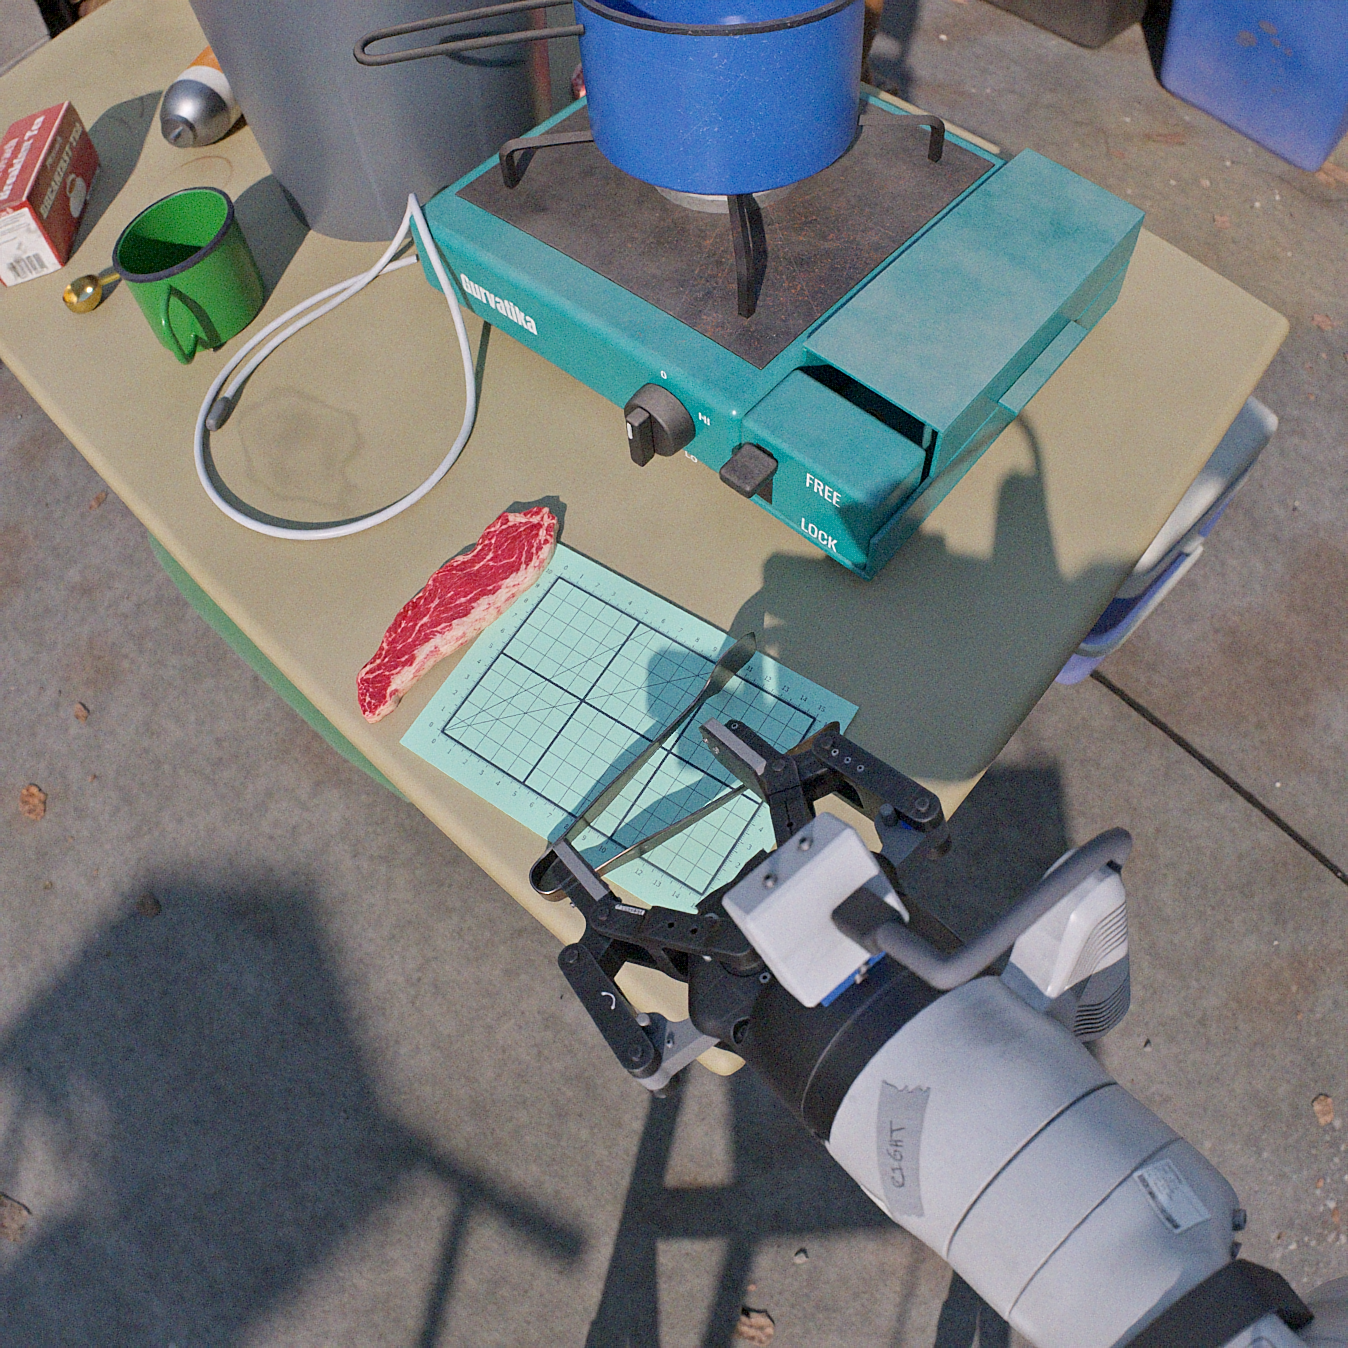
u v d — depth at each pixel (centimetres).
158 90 83.5
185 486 62.0
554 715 54.1
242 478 62.0
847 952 28.0
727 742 42.3
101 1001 119.3
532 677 55.0
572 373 61.1
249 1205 108.5
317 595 58.1
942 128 58.2
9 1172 109.1
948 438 51.1
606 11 45.6
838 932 27.8
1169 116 183.2
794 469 52.2
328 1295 104.0
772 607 56.4
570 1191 109.2
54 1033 117.4
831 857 27.2
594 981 36.9
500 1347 101.4
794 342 54.4
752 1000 34.5
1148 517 57.9
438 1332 102.2
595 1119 112.7
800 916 27.2
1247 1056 110.6
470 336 65.7
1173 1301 21.1
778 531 58.4
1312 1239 99.9
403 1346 101.4
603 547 58.4
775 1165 109.6
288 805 130.0
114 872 126.7
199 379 65.9
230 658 139.3
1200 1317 20.2
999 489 59.0
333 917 123.6
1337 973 113.7
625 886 50.2
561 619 56.4
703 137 50.6
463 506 60.0
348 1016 118.4
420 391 63.9
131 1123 112.6
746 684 54.3
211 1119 113.0
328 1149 111.6
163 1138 111.9
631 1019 35.4
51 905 124.9
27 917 124.2
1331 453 146.5
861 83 76.2
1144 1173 24.3
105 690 138.2
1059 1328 23.2
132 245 63.2
